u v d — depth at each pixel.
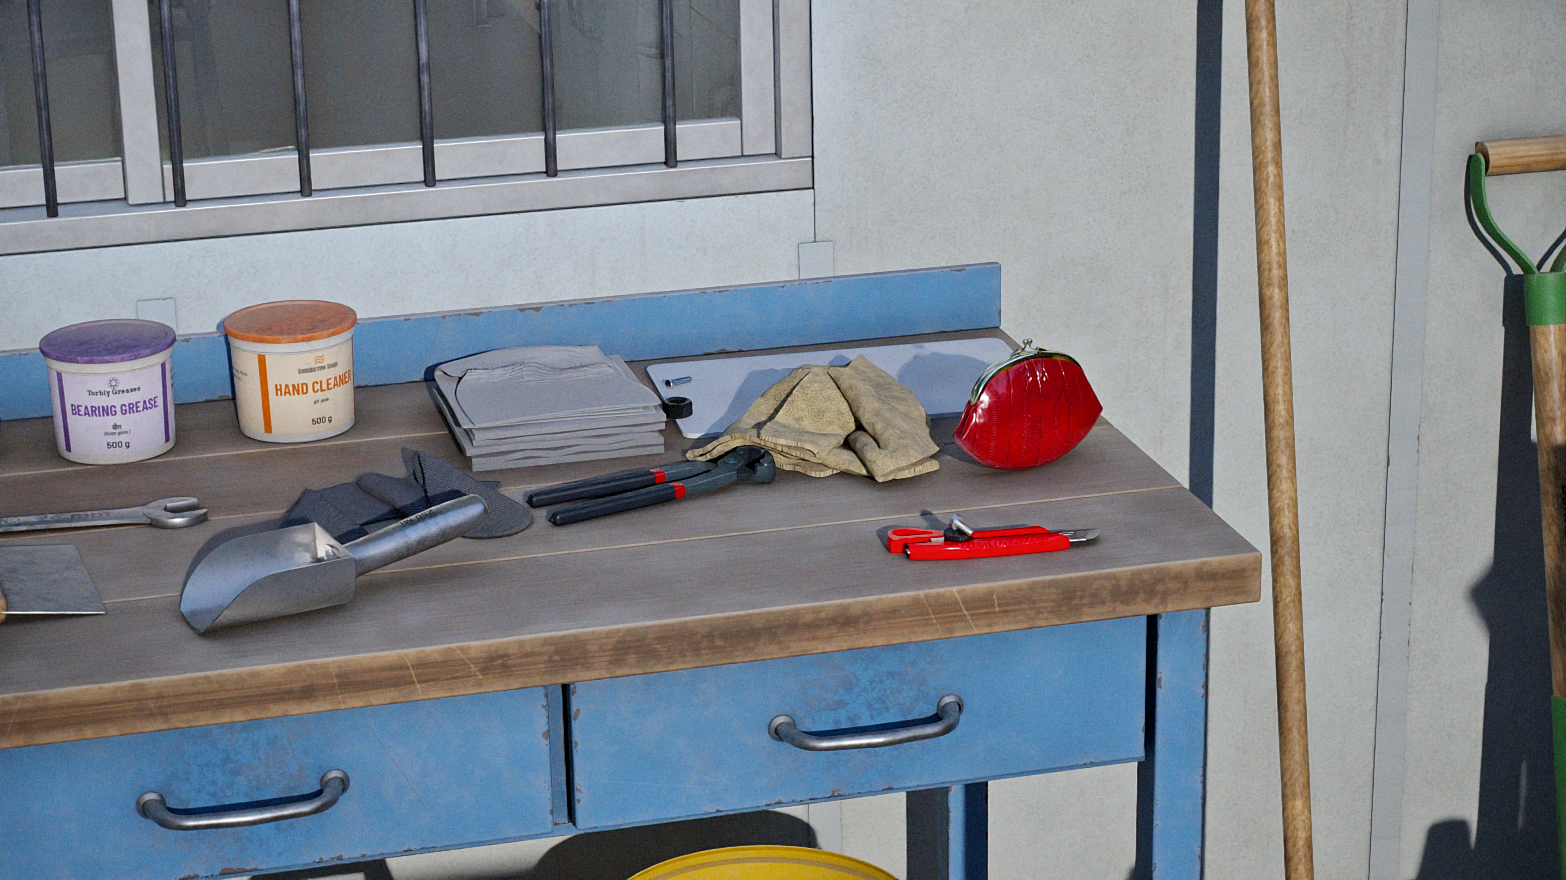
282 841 2.227
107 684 2.129
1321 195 3.026
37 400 2.676
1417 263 3.072
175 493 2.493
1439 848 3.289
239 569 2.263
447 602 2.259
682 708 2.275
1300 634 2.882
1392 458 3.131
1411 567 3.175
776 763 2.308
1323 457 3.113
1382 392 3.108
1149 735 2.396
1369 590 3.173
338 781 2.214
